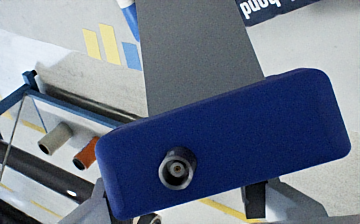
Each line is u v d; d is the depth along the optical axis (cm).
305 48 37.8
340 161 162.6
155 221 178.6
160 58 18.4
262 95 13.2
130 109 220.0
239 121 13.2
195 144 13.4
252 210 16.2
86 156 227.4
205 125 13.4
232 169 13.2
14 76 269.5
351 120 39.9
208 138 13.4
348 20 34.0
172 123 13.7
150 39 19.4
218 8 19.2
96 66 212.5
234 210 225.8
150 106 16.8
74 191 195.5
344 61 36.4
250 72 16.1
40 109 257.4
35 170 208.2
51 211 406.3
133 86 205.9
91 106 240.1
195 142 13.4
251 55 16.7
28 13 58.4
